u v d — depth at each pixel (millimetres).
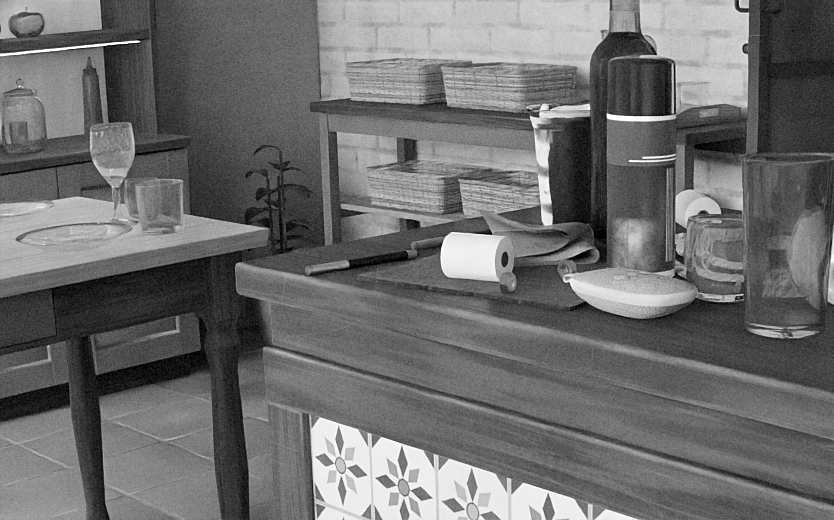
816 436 1095
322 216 5351
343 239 5322
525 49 4440
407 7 4768
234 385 2767
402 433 1435
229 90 4948
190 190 4940
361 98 4574
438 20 4679
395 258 1515
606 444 1240
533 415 1315
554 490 1299
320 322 1511
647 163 1345
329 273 1475
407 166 4759
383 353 1448
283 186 4806
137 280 2586
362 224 5220
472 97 4224
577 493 1279
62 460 3896
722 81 3943
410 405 1416
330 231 4742
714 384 1117
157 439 4055
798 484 1119
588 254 1499
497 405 1347
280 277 1492
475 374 1358
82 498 3616
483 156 4689
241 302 2722
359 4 4936
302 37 5098
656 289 1222
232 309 2712
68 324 2512
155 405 4354
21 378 4197
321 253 1576
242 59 4952
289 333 1555
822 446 1094
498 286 1376
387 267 1495
